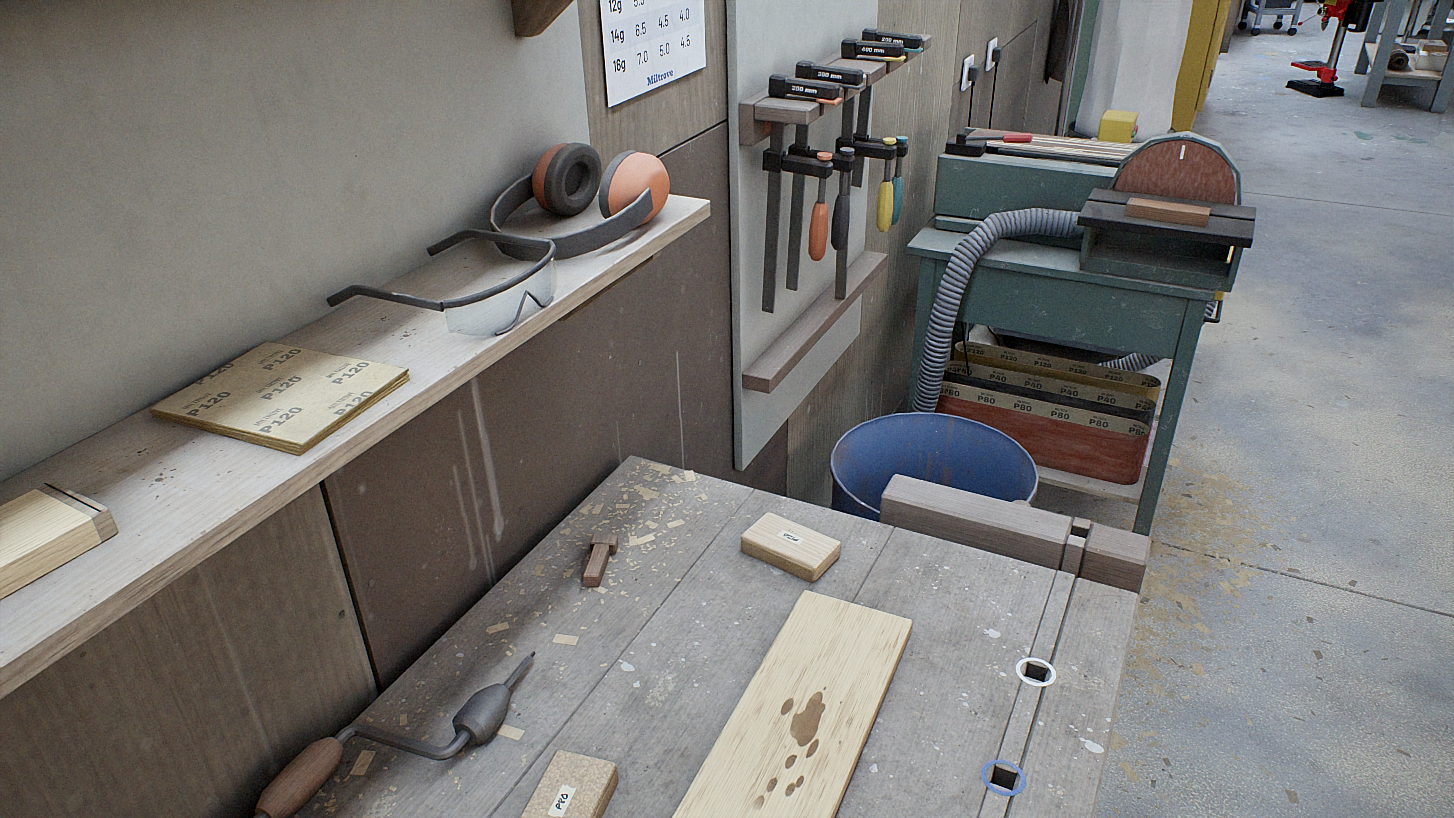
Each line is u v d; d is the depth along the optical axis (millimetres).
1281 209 4796
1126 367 3251
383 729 996
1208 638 2305
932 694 1022
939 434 2215
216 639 857
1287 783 1956
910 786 925
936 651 1075
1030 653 1072
